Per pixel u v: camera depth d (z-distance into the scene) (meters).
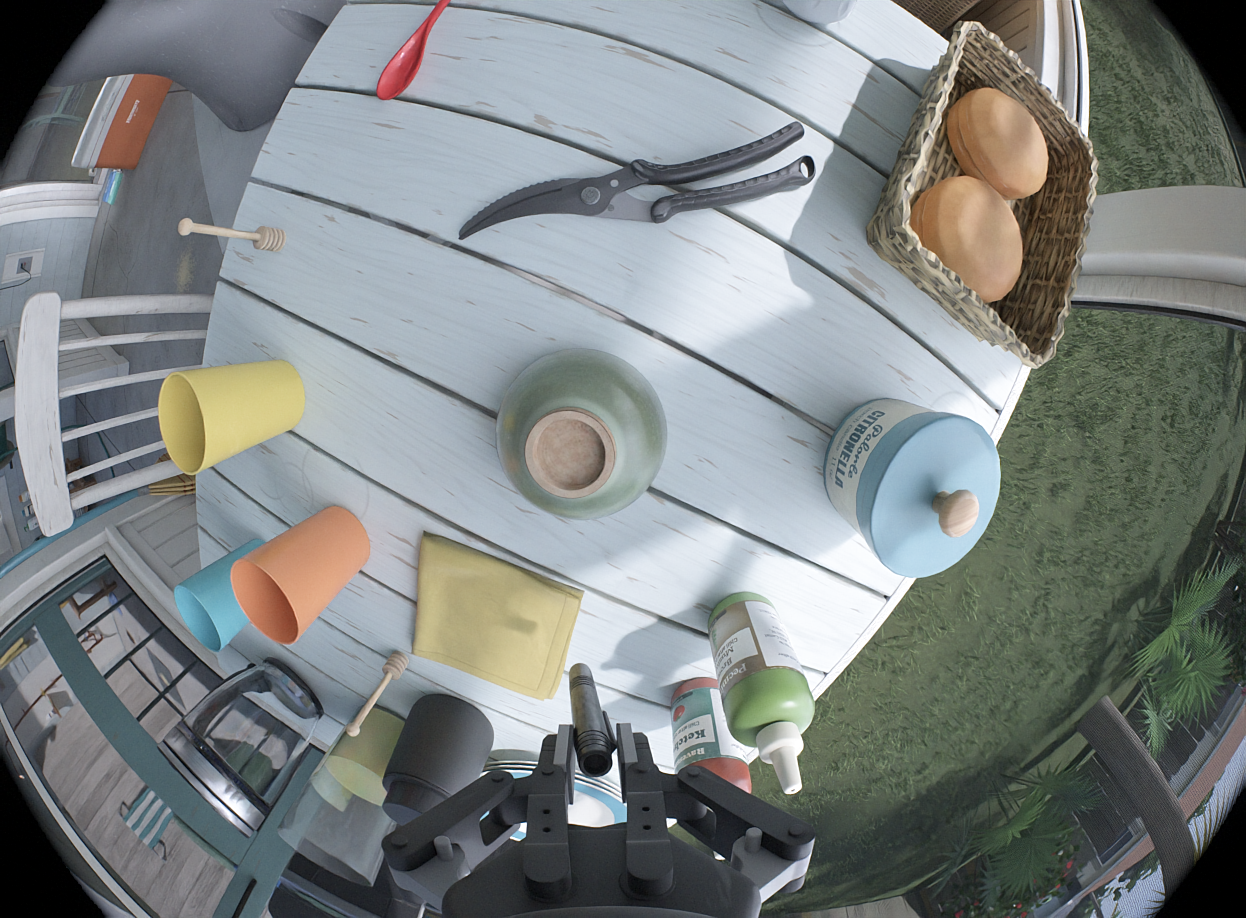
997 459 0.211
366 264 0.266
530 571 0.334
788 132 0.218
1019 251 0.196
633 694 0.373
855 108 0.222
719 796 0.113
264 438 0.259
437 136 0.237
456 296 0.274
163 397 0.184
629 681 0.368
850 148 0.235
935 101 0.160
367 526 0.329
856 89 0.216
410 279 0.270
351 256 0.263
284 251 0.259
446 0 0.185
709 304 0.273
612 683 0.369
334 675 0.392
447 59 0.216
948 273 0.194
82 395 1.047
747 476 0.307
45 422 0.188
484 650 0.357
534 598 0.337
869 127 0.226
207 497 0.331
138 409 1.067
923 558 0.232
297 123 0.223
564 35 0.212
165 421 0.191
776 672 0.240
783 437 0.298
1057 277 0.200
